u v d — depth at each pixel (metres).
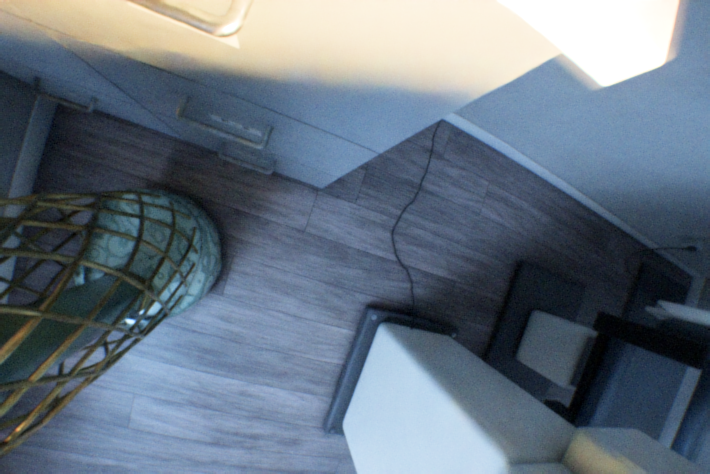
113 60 0.301
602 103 0.671
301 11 0.147
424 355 0.790
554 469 0.396
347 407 1.074
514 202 1.228
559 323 1.111
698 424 0.536
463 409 0.546
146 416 0.921
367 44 0.161
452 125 1.103
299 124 0.354
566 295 1.337
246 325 0.984
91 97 0.540
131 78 0.351
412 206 1.097
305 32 0.166
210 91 0.321
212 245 0.798
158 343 0.908
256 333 0.997
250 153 0.676
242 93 0.301
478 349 1.272
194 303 0.794
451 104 0.196
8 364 0.306
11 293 0.764
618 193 1.109
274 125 0.389
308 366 1.063
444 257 1.160
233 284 0.957
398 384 0.788
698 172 0.759
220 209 0.918
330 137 0.370
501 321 1.252
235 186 0.922
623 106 0.649
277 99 0.291
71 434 0.855
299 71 0.218
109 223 0.679
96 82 0.420
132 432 0.913
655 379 0.821
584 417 0.807
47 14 0.225
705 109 0.548
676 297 1.691
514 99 0.809
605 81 0.105
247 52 0.209
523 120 0.897
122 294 0.601
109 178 0.811
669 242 1.389
